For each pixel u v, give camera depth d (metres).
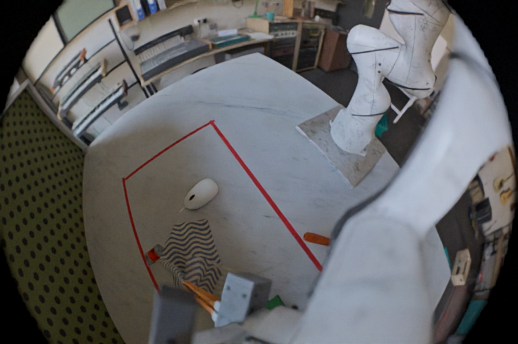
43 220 0.169
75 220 0.354
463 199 1.107
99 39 0.551
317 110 0.586
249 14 1.288
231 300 0.160
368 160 0.468
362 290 0.055
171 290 0.087
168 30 1.015
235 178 0.469
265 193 0.448
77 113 0.920
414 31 0.077
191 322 0.074
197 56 1.031
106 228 0.401
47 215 0.198
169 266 0.303
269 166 0.483
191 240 0.384
